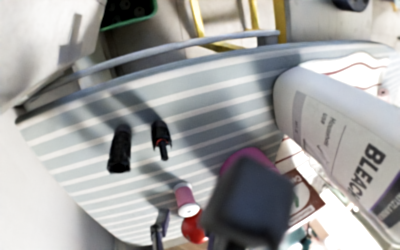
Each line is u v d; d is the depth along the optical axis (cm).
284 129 21.5
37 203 17.3
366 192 10.0
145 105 16.8
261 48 18.0
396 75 34.1
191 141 20.8
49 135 14.7
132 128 17.6
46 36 7.9
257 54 17.7
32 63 7.3
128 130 16.1
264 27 107.1
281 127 22.1
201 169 23.8
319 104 13.8
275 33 19.5
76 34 12.7
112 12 75.3
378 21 136.0
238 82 18.6
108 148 17.8
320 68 21.3
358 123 10.1
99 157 18.0
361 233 214.0
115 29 82.7
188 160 22.2
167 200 25.3
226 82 18.2
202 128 20.3
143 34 89.1
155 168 21.3
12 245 9.6
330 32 30.4
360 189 10.7
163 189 23.7
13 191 13.6
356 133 10.2
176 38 96.0
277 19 30.1
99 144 17.2
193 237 23.2
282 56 18.6
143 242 31.0
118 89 15.2
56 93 21.0
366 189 9.9
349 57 22.2
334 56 21.1
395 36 164.9
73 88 21.7
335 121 12.1
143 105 16.7
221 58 16.9
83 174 18.4
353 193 11.9
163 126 16.5
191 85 17.2
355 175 11.0
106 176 19.6
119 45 87.9
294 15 26.3
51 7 7.1
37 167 20.0
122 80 15.3
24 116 13.2
